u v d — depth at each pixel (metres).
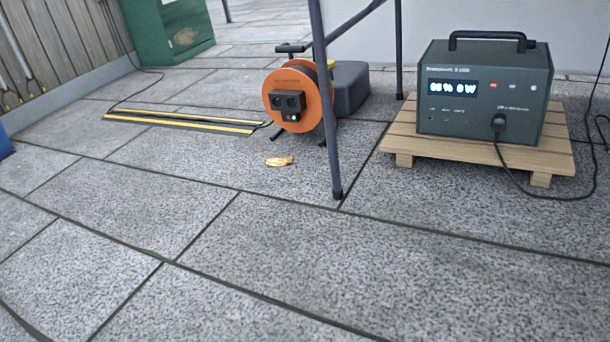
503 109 0.892
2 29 1.699
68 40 2.040
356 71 1.371
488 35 0.900
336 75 1.348
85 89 2.198
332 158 0.885
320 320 0.680
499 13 1.217
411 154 0.999
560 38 1.169
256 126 1.397
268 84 1.179
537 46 0.916
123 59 2.405
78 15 2.064
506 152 0.912
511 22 1.213
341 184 0.946
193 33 2.464
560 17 1.132
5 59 1.744
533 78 0.815
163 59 2.401
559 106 1.063
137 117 1.681
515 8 1.181
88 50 2.167
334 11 1.504
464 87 0.908
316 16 0.694
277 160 1.173
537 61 0.831
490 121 0.926
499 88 0.868
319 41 0.722
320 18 0.700
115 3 2.268
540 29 1.182
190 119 1.539
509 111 0.887
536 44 0.930
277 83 1.160
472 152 0.936
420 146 0.998
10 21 1.726
